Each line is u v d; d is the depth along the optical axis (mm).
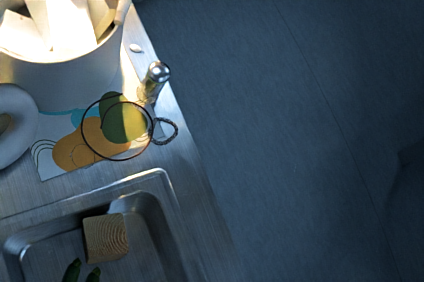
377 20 2278
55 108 1136
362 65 2183
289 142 2056
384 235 1875
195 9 2320
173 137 1129
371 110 2095
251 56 2217
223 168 2027
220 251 1028
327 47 2225
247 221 1939
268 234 1914
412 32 2248
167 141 1126
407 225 1882
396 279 1798
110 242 1013
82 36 1032
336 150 2032
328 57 2204
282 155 2036
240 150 2053
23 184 1101
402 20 2277
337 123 2079
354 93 2130
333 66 2186
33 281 1181
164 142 1121
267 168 2018
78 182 1098
